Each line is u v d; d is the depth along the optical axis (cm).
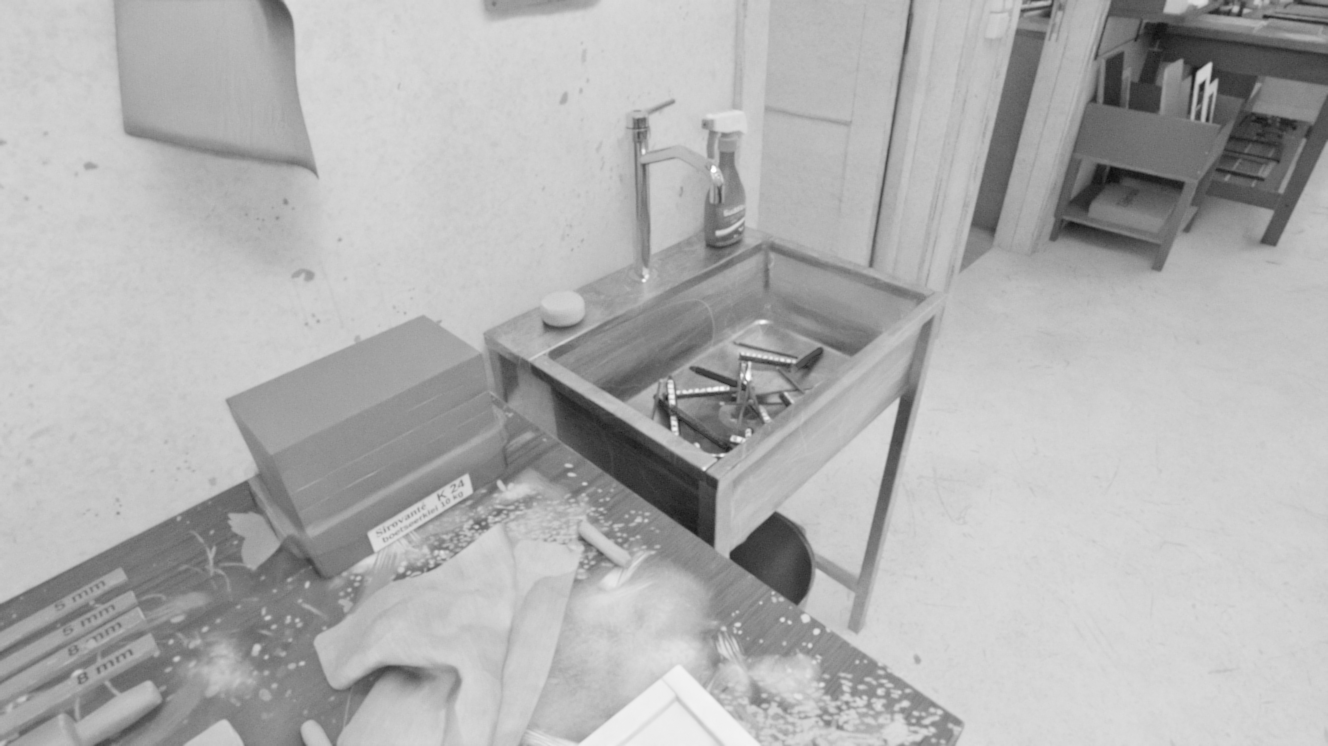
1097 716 134.1
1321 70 278.3
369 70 73.5
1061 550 169.4
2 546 64.6
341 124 73.6
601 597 66.1
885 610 156.5
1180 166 272.4
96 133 58.4
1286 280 286.6
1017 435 206.1
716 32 110.0
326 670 59.3
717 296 118.7
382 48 73.6
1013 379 230.0
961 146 203.1
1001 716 135.0
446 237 88.7
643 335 107.9
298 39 67.3
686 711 54.0
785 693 57.7
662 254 117.7
